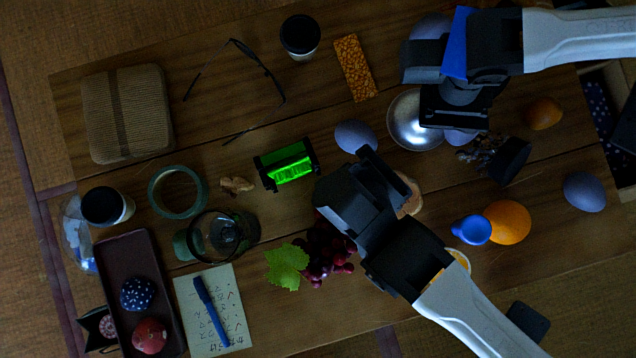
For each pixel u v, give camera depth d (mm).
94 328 1478
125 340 978
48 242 1700
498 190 997
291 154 895
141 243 994
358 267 991
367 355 1667
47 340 1680
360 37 1019
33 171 1715
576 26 618
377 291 987
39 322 1684
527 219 924
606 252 988
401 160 1003
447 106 817
